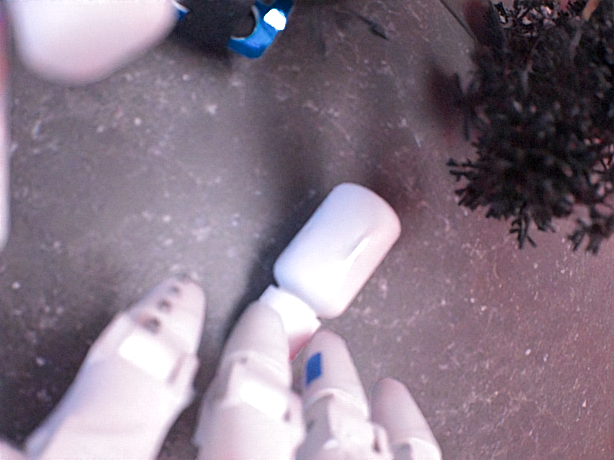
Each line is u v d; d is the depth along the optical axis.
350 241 0.129
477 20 0.210
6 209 0.110
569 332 0.219
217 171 0.140
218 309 0.136
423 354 0.170
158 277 0.129
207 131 0.140
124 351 0.062
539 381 0.204
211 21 0.121
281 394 0.076
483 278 0.190
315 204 0.155
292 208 0.151
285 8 0.126
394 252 0.168
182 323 0.076
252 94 0.148
